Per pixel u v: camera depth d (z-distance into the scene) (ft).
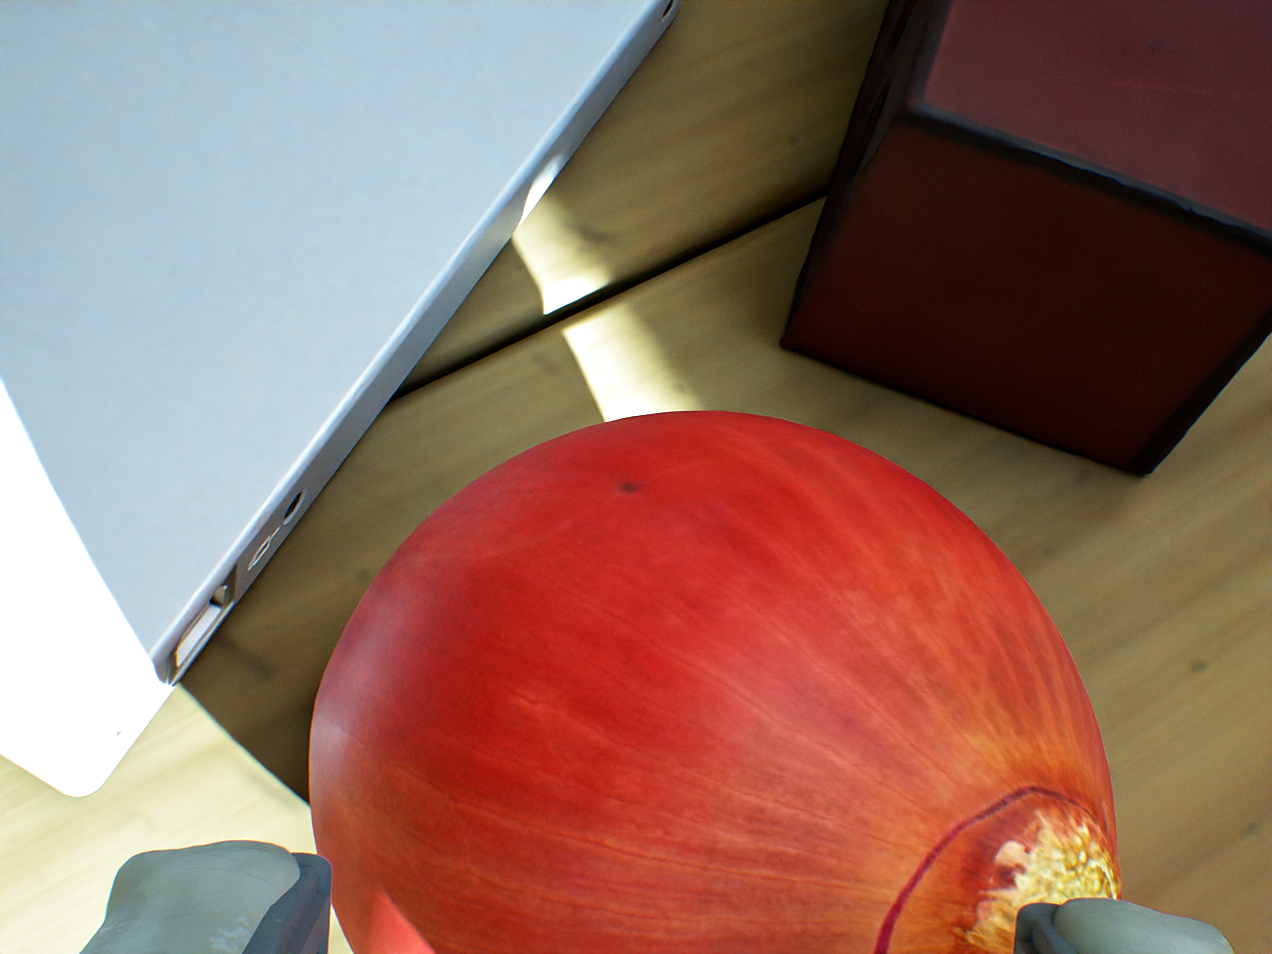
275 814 0.764
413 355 0.836
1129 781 0.838
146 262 0.789
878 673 0.565
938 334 0.859
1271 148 0.780
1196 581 0.887
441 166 0.835
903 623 0.577
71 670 0.711
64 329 0.769
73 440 0.750
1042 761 0.567
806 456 0.619
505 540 0.603
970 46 0.772
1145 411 0.864
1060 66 0.777
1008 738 0.567
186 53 0.835
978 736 0.563
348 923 0.627
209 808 0.760
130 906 0.424
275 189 0.814
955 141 0.763
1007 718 0.571
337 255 0.806
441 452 0.844
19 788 0.750
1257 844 0.837
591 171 0.921
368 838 0.598
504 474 0.642
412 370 0.862
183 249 0.794
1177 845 0.830
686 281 0.905
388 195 0.823
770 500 0.596
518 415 0.859
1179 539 0.895
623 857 0.551
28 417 0.750
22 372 0.758
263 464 0.760
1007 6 0.784
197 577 0.736
